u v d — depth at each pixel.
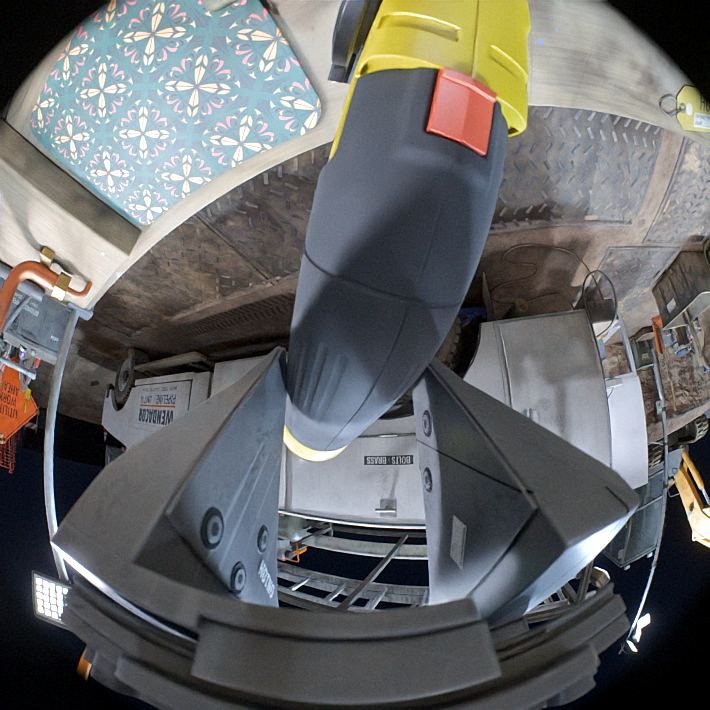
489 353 1.223
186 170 0.160
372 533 2.769
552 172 0.834
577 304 1.874
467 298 1.948
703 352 0.969
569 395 0.980
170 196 0.180
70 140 0.078
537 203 1.031
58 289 0.174
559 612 0.603
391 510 1.077
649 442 2.052
